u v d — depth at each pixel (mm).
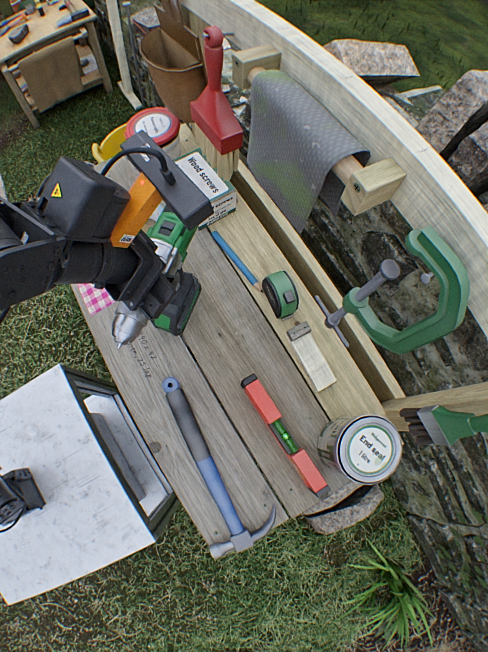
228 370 628
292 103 279
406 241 264
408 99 658
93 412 1108
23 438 710
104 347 631
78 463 703
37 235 261
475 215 229
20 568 626
